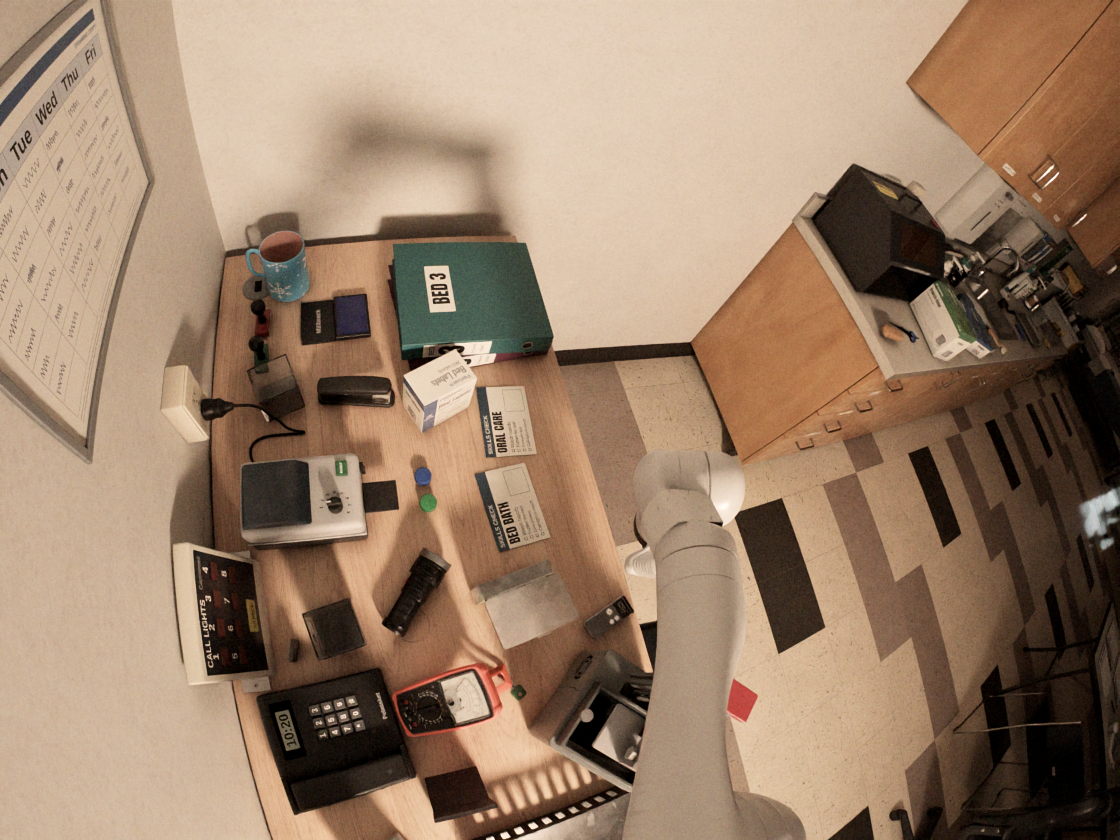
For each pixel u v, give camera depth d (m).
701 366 2.054
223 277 0.926
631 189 1.187
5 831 0.112
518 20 0.698
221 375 0.838
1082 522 3.142
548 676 0.779
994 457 2.813
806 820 1.400
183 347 0.688
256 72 0.631
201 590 0.540
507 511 0.885
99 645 0.316
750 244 1.524
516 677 0.765
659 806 0.224
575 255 1.390
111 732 0.285
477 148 0.960
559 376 1.043
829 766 1.522
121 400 0.453
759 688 1.609
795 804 1.424
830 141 1.112
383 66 0.716
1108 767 1.034
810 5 0.705
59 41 0.216
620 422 1.939
